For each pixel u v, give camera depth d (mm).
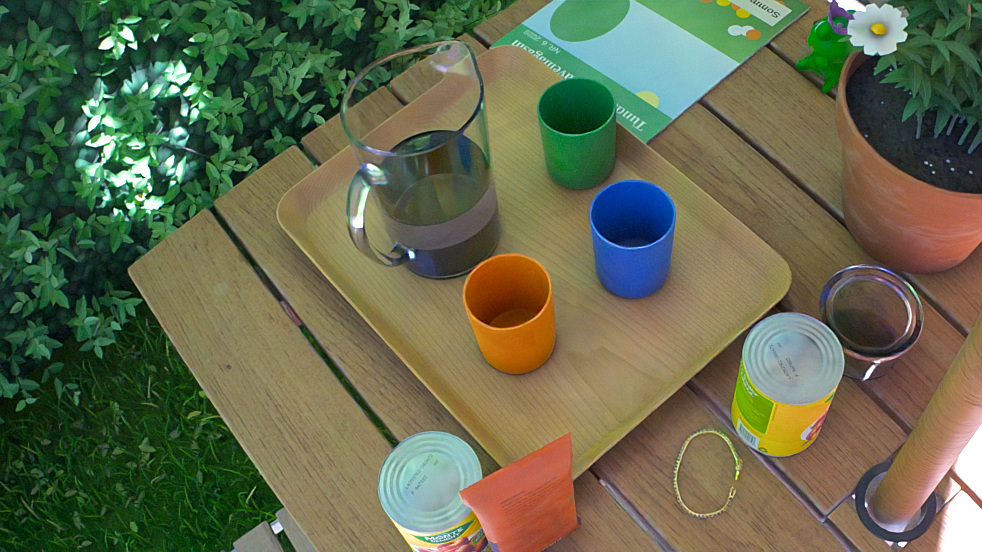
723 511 815
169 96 1356
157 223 1540
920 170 778
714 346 864
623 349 865
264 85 1578
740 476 829
